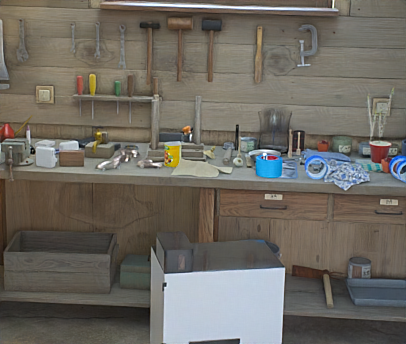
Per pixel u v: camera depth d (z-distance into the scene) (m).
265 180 4.093
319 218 4.152
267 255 3.492
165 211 4.811
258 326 3.424
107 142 4.444
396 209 4.116
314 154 4.423
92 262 4.458
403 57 4.500
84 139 4.642
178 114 4.653
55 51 4.618
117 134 4.723
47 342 4.369
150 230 4.844
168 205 4.801
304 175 4.188
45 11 4.571
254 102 4.609
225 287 3.356
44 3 4.562
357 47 4.515
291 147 4.611
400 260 4.783
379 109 4.538
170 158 4.262
